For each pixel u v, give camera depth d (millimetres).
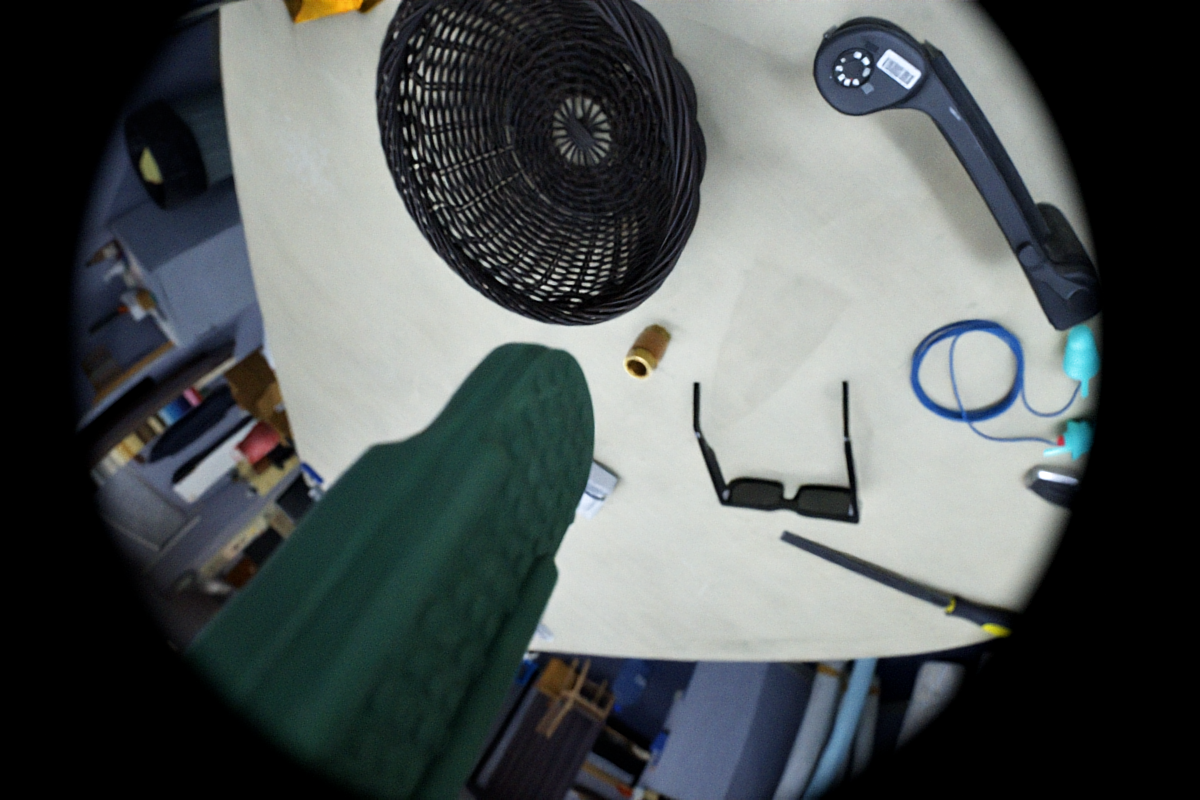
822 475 444
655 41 204
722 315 393
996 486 349
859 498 398
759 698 2306
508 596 54
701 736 2411
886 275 305
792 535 518
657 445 549
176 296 2030
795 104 272
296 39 442
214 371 2670
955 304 290
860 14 226
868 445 395
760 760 2107
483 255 394
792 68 261
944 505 389
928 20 209
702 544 634
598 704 5308
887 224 285
